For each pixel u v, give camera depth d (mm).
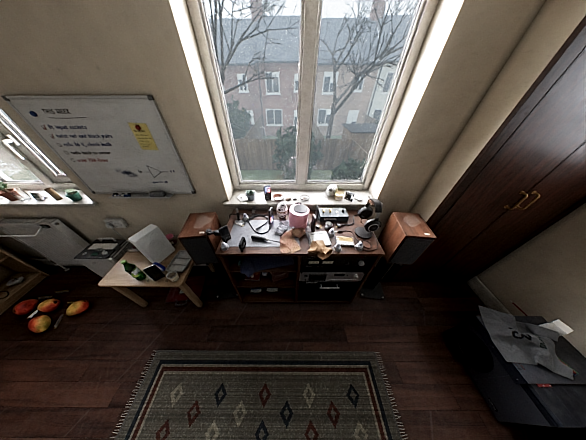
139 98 871
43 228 1411
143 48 755
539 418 882
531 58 697
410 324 1487
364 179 1405
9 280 1684
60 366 1279
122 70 806
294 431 1039
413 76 927
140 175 1169
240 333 1439
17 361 1303
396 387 1187
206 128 976
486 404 1124
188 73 812
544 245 1246
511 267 1430
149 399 1143
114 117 930
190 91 859
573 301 1119
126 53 766
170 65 793
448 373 1242
